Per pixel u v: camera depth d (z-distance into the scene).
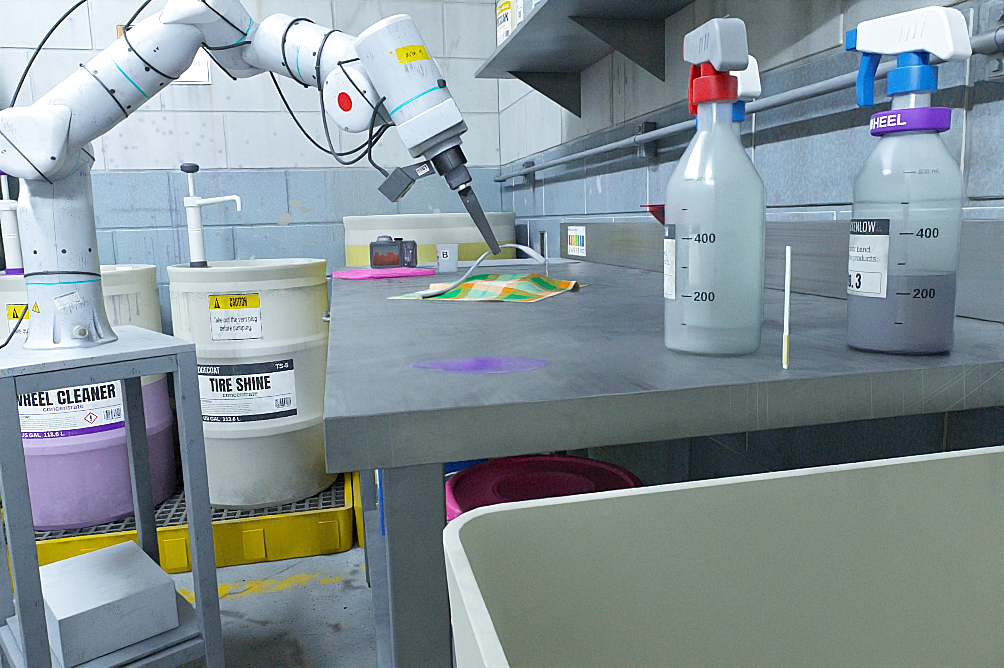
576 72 1.905
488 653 0.260
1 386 1.179
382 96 1.098
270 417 2.235
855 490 0.440
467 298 1.057
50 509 2.128
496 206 2.917
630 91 1.607
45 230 1.324
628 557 0.409
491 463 1.238
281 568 2.188
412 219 2.229
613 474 1.181
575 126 1.983
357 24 2.704
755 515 0.425
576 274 1.466
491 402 0.455
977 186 0.755
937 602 0.460
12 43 2.464
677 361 0.567
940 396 0.528
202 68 2.603
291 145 2.710
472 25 2.799
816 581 0.439
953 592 0.462
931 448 0.835
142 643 1.419
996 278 0.712
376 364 0.588
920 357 0.557
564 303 0.973
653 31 1.414
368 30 1.059
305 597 2.014
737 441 1.254
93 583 1.453
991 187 0.739
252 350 2.185
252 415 2.216
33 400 2.078
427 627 0.495
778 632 0.435
